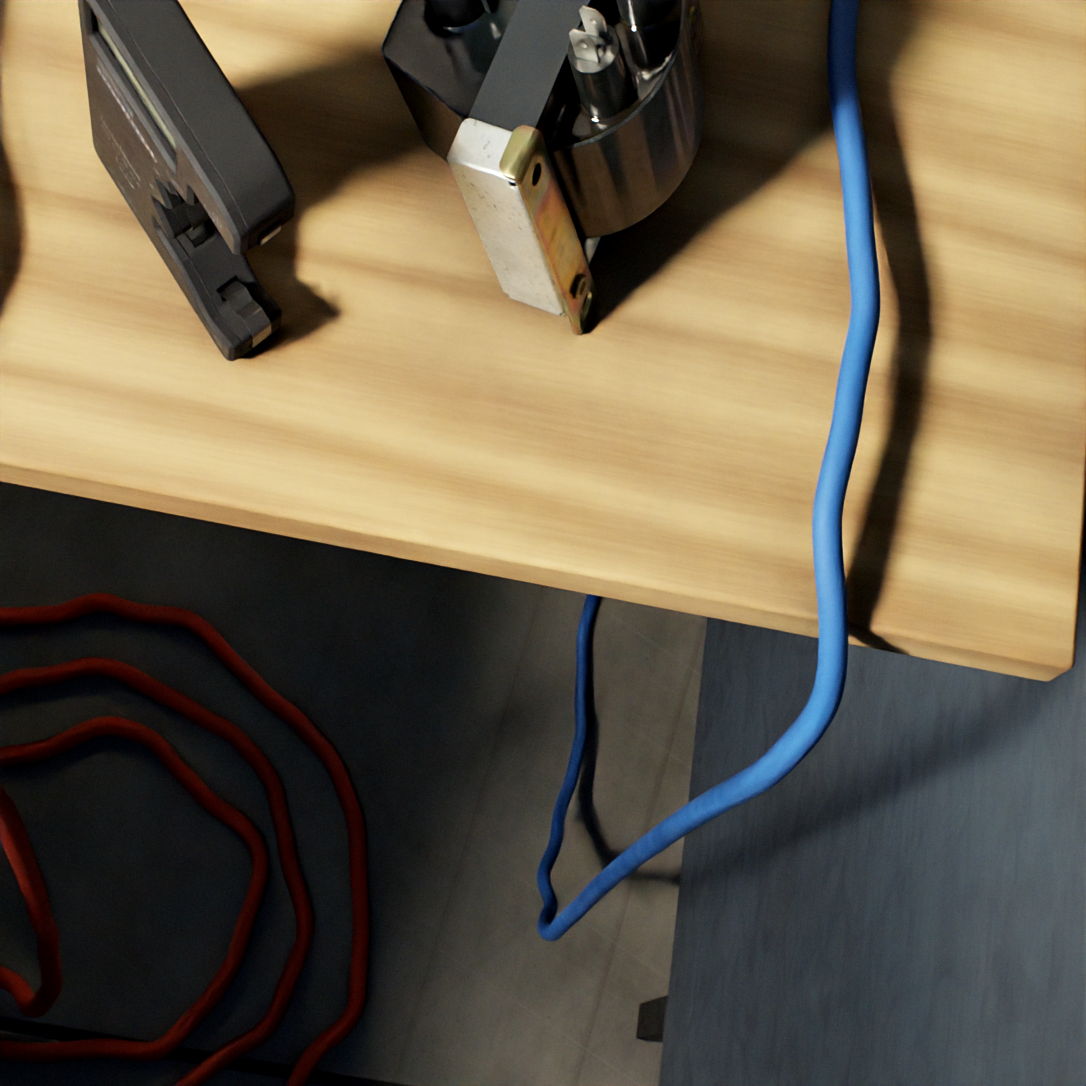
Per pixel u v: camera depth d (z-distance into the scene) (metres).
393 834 1.343
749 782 0.641
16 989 1.235
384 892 1.335
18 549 1.348
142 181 0.532
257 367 0.564
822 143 0.599
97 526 1.358
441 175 0.582
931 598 0.576
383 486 0.562
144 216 0.554
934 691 0.810
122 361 0.559
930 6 0.613
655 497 0.571
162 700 1.332
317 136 0.580
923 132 0.604
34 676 1.323
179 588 1.357
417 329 0.572
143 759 1.332
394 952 1.328
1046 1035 0.644
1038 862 0.672
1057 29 0.617
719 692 1.231
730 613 0.579
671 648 1.392
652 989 1.345
